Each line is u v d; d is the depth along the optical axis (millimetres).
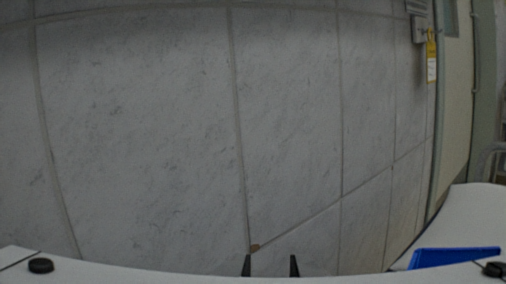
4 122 213
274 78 408
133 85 290
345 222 585
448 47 1396
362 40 532
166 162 327
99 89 269
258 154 410
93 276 58
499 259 59
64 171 257
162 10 295
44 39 225
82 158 267
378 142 621
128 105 290
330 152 514
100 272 60
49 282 51
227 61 357
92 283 55
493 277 50
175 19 306
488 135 1922
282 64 413
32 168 236
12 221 226
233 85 370
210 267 387
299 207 483
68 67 245
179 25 310
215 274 116
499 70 1977
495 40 1716
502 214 418
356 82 535
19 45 211
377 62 576
